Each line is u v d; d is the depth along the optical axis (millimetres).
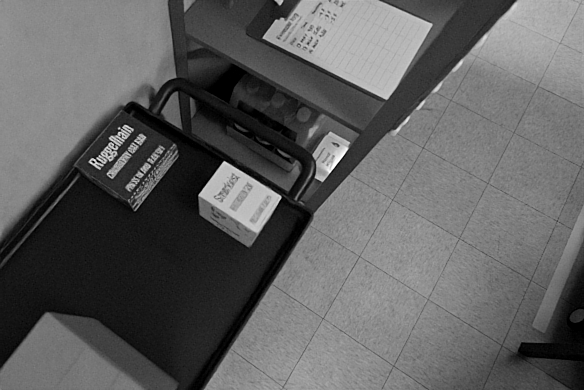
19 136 587
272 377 1398
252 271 648
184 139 721
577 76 1769
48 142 656
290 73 734
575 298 1464
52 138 659
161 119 714
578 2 1901
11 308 637
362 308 1467
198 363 605
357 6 776
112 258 660
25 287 647
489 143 1672
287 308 1472
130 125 685
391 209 1587
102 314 631
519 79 1770
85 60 617
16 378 411
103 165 662
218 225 662
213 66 1098
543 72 1779
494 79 1772
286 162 1065
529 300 1465
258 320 1461
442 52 481
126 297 639
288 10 768
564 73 1775
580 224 1553
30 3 472
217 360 597
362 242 1547
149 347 614
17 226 719
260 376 1400
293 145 661
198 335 618
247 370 1407
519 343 1419
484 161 1646
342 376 1395
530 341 1420
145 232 673
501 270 1502
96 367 412
